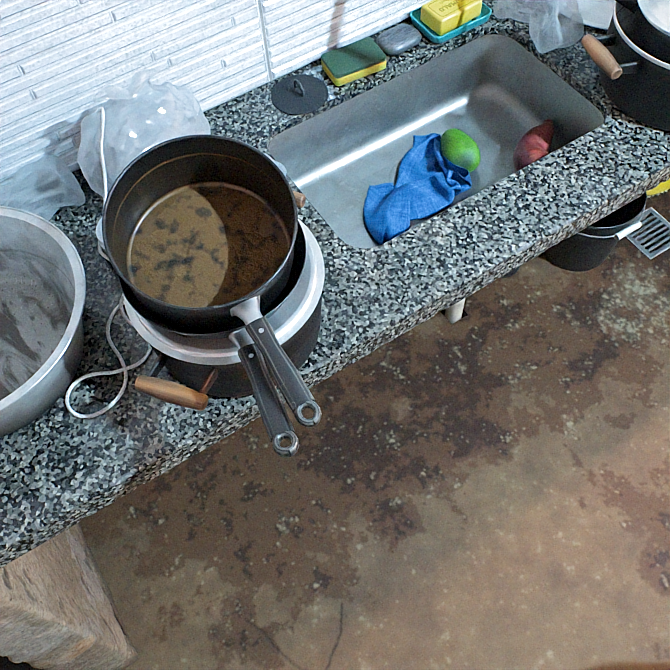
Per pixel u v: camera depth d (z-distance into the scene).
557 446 1.971
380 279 1.116
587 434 1.984
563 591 1.781
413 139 1.481
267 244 0.960
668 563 1.802
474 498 1.910
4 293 1.136
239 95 1.339
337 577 1.825
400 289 1.105
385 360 2.131
